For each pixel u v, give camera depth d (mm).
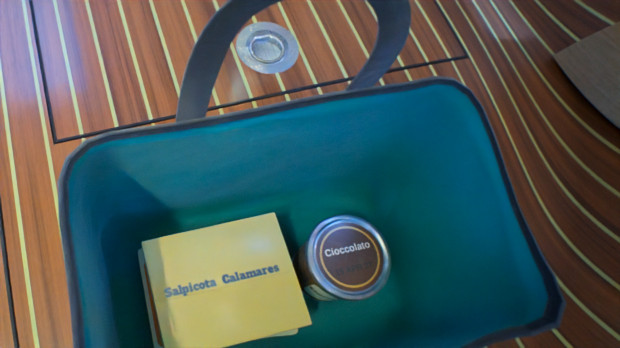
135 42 697
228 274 463
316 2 733
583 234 578
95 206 463
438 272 450
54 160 618
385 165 513
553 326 289
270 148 456
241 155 449
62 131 635
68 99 656
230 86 667
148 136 356
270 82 670
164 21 714
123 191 475
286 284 460
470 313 385
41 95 658
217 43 282
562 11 750
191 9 724
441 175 430
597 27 731
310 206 590
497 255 350
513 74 690
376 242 476
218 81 671
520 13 749
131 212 546
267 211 587
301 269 509
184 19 716
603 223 585
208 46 282
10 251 568
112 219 546
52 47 692
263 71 678
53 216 586
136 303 540
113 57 686
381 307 539
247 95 661
